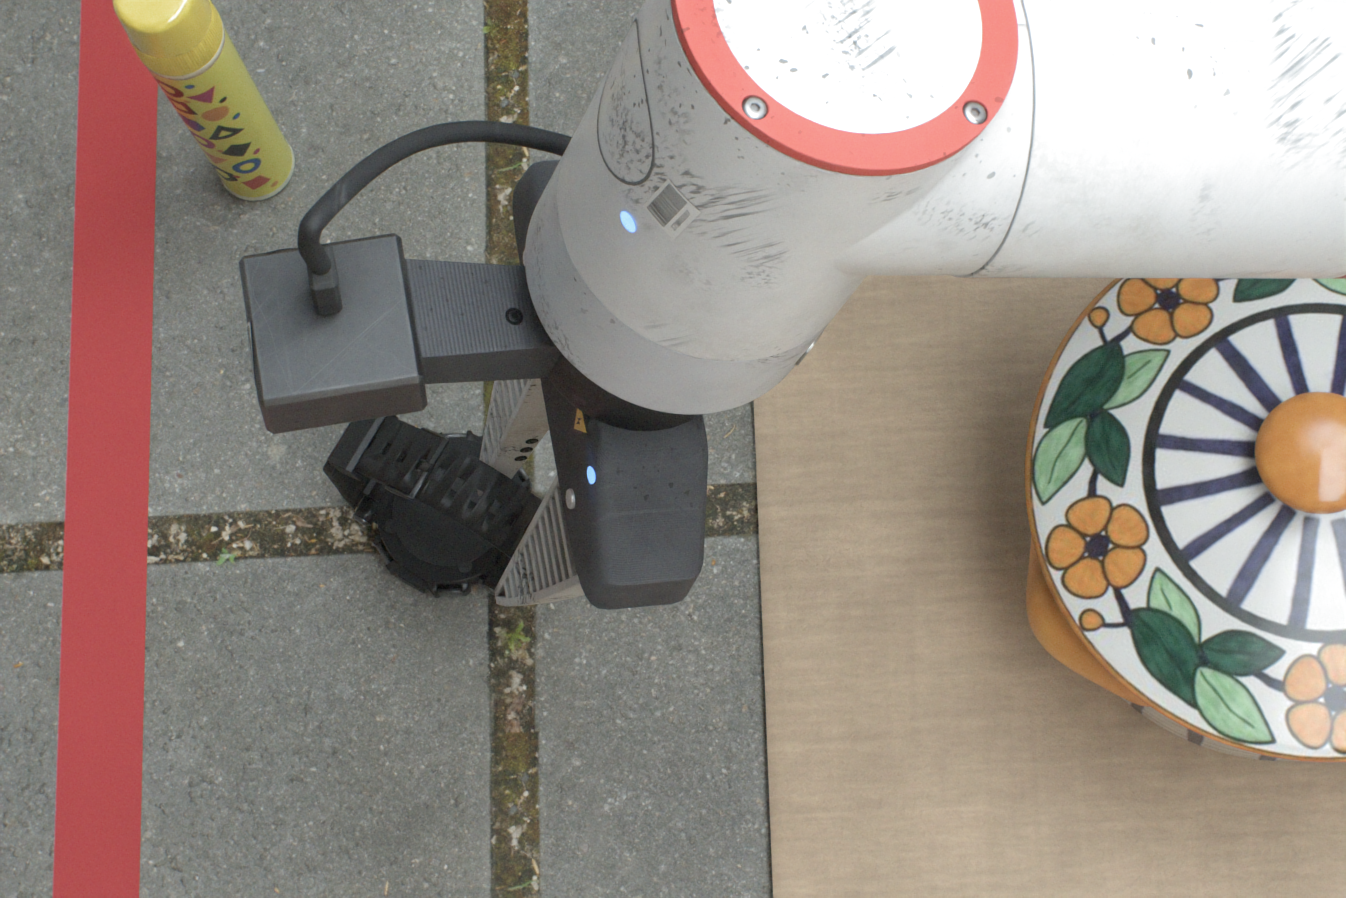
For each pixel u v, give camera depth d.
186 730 0.938
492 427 0.889
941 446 0.937
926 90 0.610
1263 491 0.820
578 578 0.798
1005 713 0.909
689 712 0.924
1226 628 0.815
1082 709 0.907
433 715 0.931
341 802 0.926
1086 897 0.890
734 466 0.947
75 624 0.952
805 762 0.911
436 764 0.926
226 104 0.918
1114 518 0.829
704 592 0.935
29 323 0.986
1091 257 0.658
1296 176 0.654
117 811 0.932
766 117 0.596
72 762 0.938
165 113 1.005
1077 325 0.854
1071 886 0.891
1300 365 0.832
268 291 0.720
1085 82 0.632
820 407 0.945
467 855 0.917
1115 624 0.825
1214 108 0.642
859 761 0.909
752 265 0.641
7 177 1.003
